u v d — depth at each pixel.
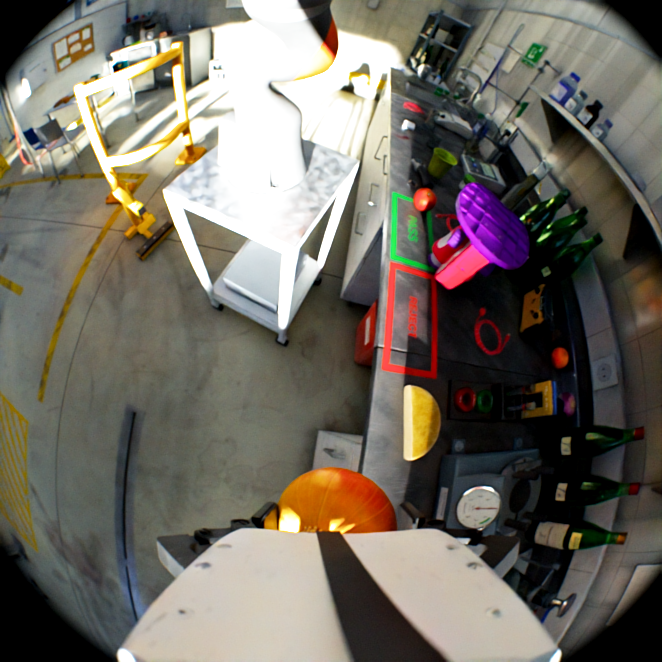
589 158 0.505
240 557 0.053
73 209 1.261
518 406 0.429
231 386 1.206
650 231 0.283
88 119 0.715
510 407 0.451
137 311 1.196
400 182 0.712
